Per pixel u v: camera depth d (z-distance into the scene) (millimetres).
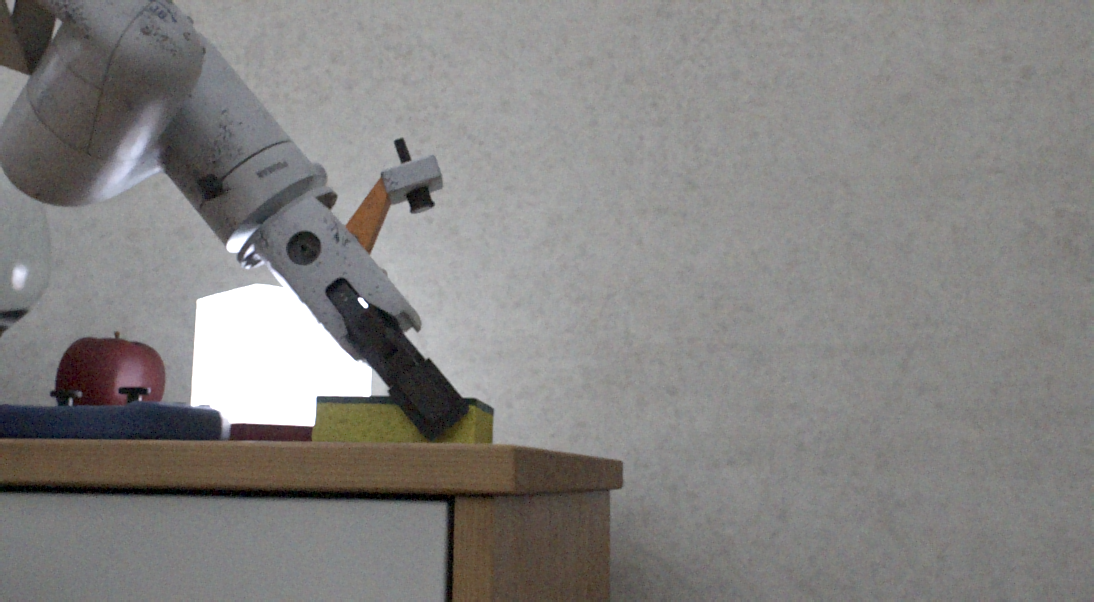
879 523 871
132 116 621
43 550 529
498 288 957
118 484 522
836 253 907
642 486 910
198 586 512
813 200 916
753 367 907
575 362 935
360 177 997
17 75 1081
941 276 888
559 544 644
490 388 946
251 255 709
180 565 515
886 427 880
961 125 902
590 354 934
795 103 931
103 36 590
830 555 874
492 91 984
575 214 954
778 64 938
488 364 950
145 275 1024
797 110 930
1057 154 885
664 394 917
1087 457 849
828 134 922
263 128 700
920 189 901
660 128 950
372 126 1001
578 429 927
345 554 501
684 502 902
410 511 498
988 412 867
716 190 933
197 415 645
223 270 1010
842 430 886
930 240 894
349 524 502
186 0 1057
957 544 858
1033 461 856
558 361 938
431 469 494
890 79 918
